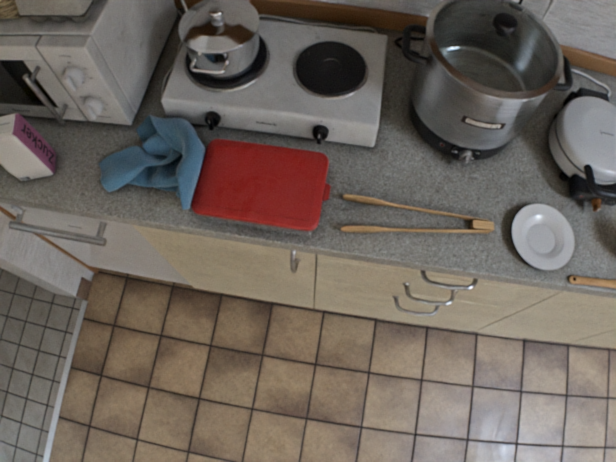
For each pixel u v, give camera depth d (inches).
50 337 66.59
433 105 32.84
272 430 61.99
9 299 68.75
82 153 37.62
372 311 59.86
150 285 69.70
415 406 62.95
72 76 30.49
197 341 66.59
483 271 33.58
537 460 59.43
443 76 29.80
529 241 34.15
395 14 40.52
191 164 32.69
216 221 35.21
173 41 42.05
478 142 33.55
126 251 53.15
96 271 69.89
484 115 30.38
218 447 61.10
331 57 36.80
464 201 35.68
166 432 61.78
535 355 65.14
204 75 35.70
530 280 33.30
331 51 37.05
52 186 36.51
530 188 36.09
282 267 46.57
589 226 34.83
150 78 40.42
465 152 34.93
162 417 62.55
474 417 62.13
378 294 50.62
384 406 63.04
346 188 36.14
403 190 36.05
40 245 55.13
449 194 35.91
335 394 63.76
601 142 33.19
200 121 37.54
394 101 39.17
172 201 35.86
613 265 33.57
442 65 28.98
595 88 40.09
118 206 35.75
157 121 36.42
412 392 63.68
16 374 64.34
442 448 60.68
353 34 38.27
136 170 34.90
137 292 69.30
